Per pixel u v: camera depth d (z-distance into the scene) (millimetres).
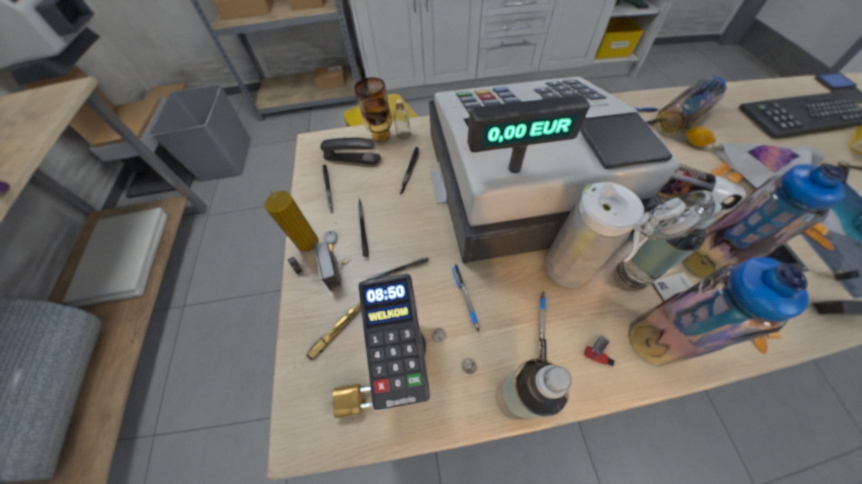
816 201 376
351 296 578
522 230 538
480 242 548
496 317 550
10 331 959
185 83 2292
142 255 1465
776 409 1226
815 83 923
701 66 2620
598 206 420
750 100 873
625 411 1252
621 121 526
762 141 778
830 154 750
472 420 465
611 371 496
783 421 1201
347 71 2493
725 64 2639
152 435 1237
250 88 2536
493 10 1911
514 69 2279
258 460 1191
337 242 642
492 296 571
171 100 1856
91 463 1049
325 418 471
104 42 1974
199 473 1167
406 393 419
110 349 1277
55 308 1076
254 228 1799
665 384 482
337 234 653
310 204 699
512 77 2402
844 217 643
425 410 474
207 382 1351
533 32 2068
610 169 483
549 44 2157
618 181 497
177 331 1478
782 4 2379
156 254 1533
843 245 605
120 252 1475
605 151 488
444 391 488
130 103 1832
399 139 807
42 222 1482
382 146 795
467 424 463
